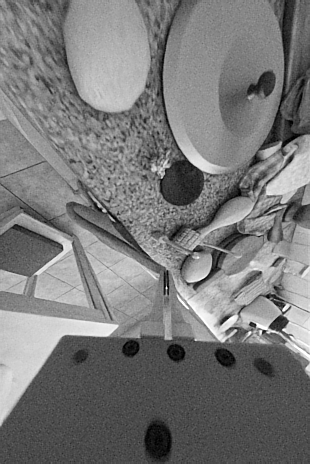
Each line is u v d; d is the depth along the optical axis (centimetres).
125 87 14.3
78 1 11.0
